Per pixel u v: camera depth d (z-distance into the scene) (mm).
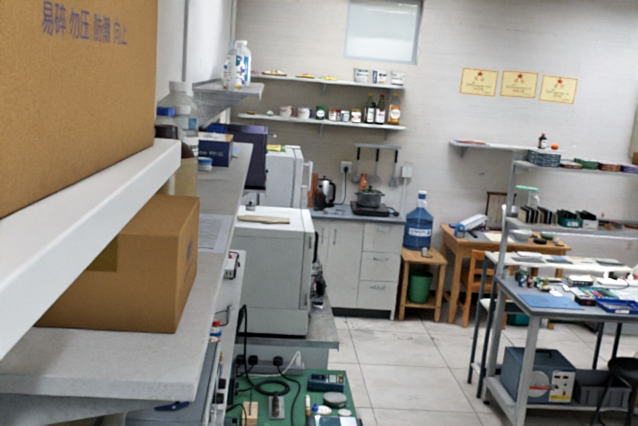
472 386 4303
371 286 5252
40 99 225
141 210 740
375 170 5603
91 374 573
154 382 572
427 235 5504
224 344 1612
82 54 262
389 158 5604
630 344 5268
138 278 654
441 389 4225
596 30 5486
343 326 5137
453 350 4856
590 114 5633
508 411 3680
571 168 3609
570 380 3708
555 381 3704
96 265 648
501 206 5652
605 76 5573
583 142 5681
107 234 253
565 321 4335
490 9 5396
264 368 2482
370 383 4225
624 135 5691
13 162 210
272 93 5427
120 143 332
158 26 1780
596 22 5472
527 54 5492
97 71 283
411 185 5665
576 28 5472
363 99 5485
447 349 4865
